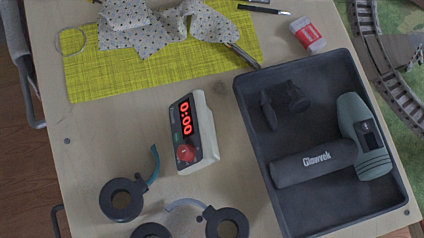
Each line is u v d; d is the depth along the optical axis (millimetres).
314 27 888
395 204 798
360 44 1023
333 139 832
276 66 844
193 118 776
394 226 794
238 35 879
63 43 874
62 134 823
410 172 950
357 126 781
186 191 801
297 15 912
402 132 976
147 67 865
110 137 825
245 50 883
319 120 842
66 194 792
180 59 872
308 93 857
